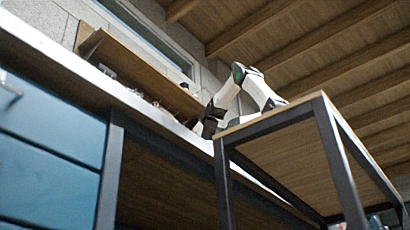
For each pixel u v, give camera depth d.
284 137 0.992
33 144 0.666
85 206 0.690
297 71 3.171
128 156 1.043
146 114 0.888
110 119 0.830
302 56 3.029
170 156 0.973
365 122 3.645
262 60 3.023
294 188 1.251
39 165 0.649
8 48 0.706
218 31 2.783
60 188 0.664
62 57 0.747
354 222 0.683
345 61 3.039
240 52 2.965
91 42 1.671
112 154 0.789
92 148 0.758
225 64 3.068
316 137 0.997
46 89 0.728
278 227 1.547
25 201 0.604
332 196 1.311
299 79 3.255
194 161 1.035
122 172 1.118
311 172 1.160
